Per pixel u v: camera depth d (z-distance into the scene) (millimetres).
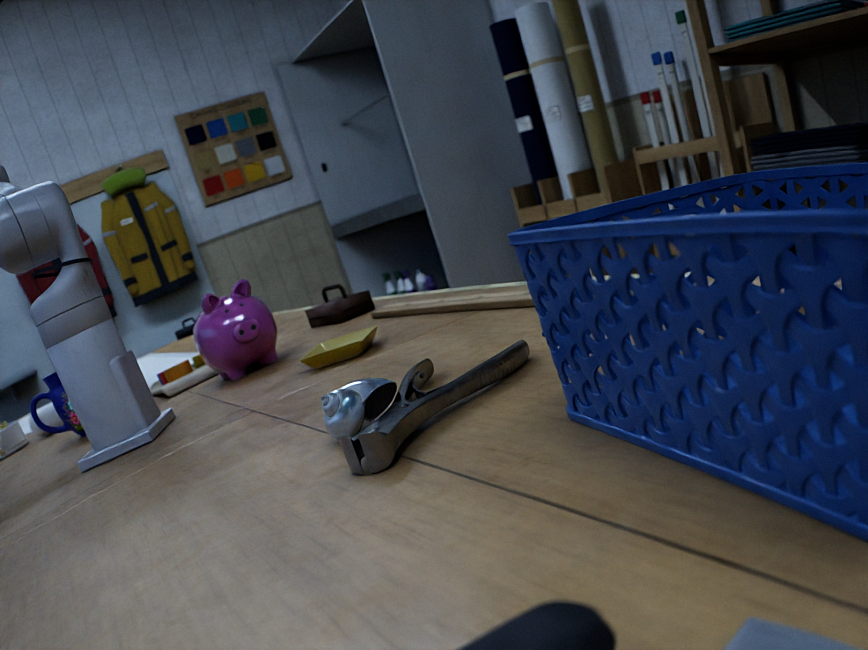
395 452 452
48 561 492
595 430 390
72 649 337
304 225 4087
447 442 440
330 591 310
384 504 380
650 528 283
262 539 388
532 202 3410
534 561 285
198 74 3361
